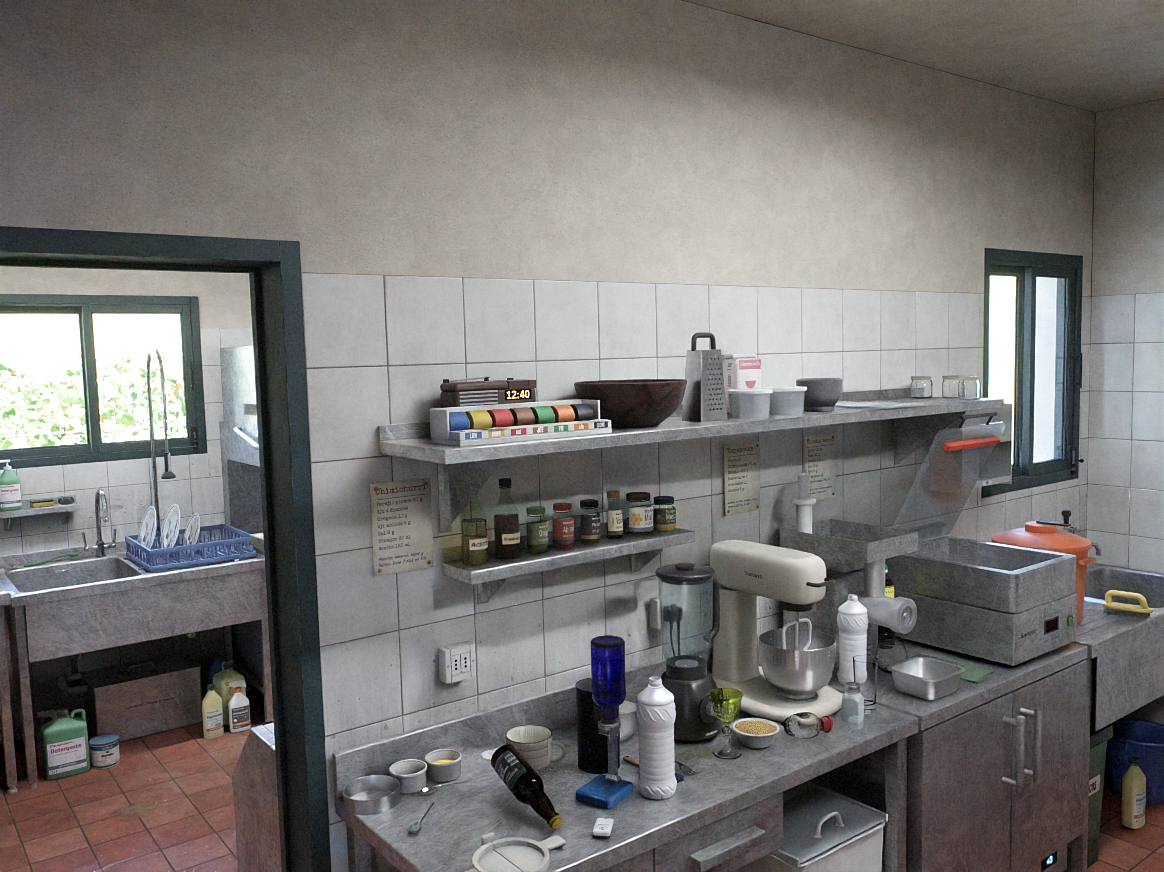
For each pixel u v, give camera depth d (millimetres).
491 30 2282
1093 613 3426
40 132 1732
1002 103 3635
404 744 2212
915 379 3279
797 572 2478
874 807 2648
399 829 1975
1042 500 3977
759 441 2904
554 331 2438
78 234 1776
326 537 2100
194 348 5180
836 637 2801
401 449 2066
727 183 2782
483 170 2289
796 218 2970
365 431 2142
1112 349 4081
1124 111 3976
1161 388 3939
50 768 4295
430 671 2275
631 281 2584
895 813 2510
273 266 2039
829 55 3021
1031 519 3932
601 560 2572
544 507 2348
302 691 2088
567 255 2452
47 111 1736
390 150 2144
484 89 2280
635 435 2214
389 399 2175
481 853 1853
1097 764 3340
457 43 2229
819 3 2690
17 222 1718
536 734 2303
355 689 2162
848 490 3196
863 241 3175
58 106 1747
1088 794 3152
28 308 4742
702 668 2394
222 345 5269
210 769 4382
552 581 2477
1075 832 3063
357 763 2144
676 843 2018
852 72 3092
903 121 3270
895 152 3252
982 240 3603
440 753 2256
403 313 2182
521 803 2076
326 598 2108
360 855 2111
